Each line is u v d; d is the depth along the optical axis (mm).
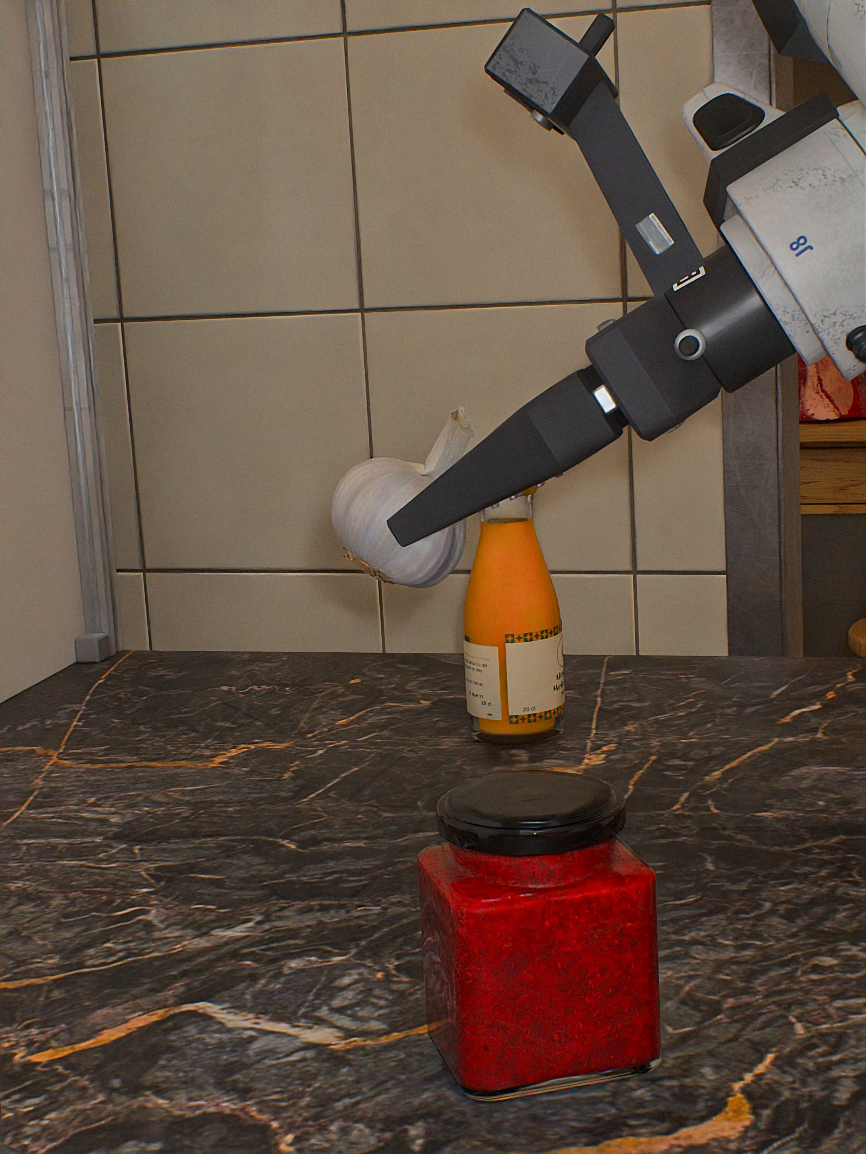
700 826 884
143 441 1467
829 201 639
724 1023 672
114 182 1429
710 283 671
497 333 1364
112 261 1443
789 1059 641
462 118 1339
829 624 3200
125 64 1407
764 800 917
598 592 1381
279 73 1373
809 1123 596
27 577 1229
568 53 626
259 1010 705
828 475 2629
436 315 1375
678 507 1350
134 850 896
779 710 1076
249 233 1405
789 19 614
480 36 1323
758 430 1318
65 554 1282
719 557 1349
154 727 1116
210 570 1475
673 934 756
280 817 933
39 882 859
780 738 1020
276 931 783
